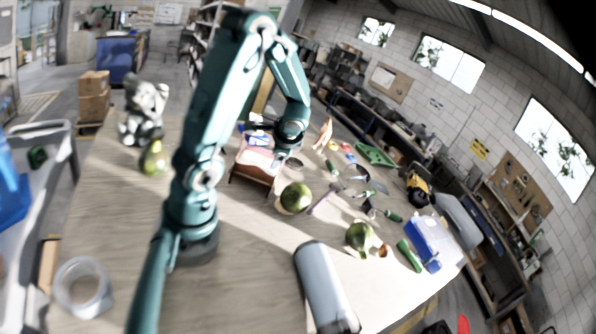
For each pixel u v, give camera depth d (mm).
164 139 756
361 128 4193
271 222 625
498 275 1938
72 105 2235
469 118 2307
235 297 447
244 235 567
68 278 328
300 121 370
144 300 172
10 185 332
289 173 826
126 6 3962
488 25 1058
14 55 1503
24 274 301
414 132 3152
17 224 372
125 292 379
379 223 795
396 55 3386
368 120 4517
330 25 4984
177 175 356
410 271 661
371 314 501
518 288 1503
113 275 392
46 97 2259
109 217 478
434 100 2883
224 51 231
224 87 246
